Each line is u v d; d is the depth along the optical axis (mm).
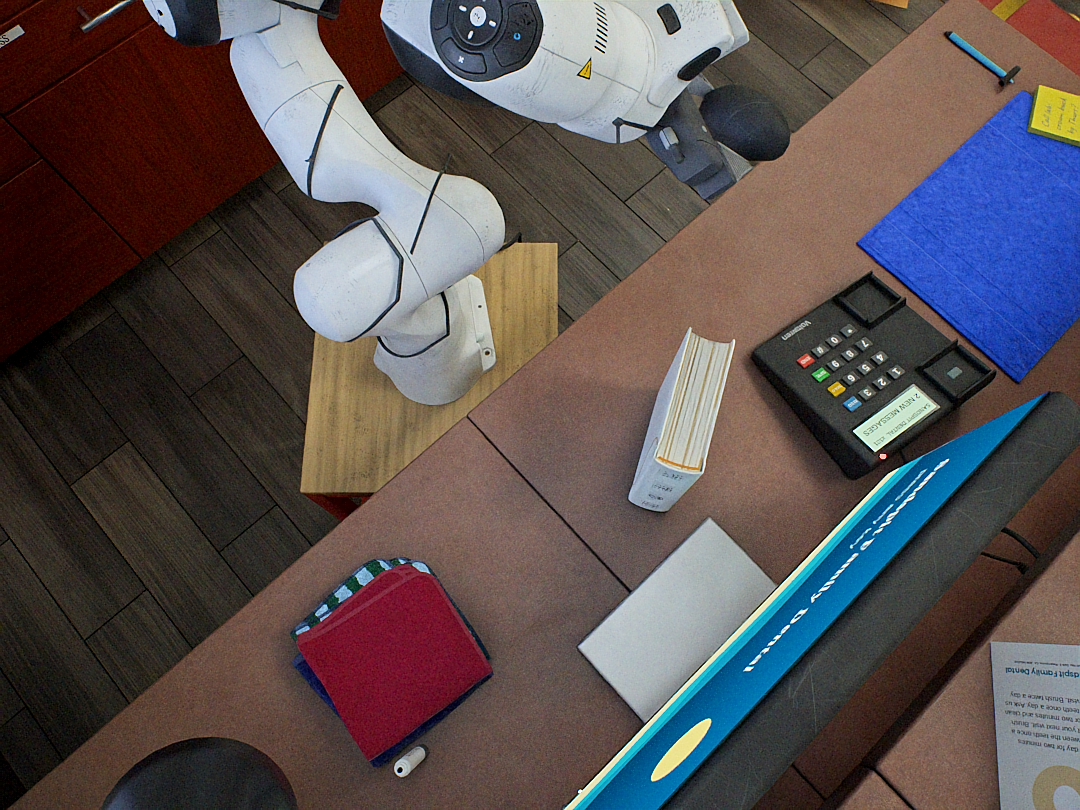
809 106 2044
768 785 499
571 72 478
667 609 919
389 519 960
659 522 963
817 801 872
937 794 593
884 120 1142
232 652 912
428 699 865
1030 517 970
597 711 897
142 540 1691
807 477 982
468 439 992
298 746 883
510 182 1967
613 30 497
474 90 481
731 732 512
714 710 594
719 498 973
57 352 1818
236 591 1661
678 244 1078
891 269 1065
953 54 1179
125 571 1671
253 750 571
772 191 1104
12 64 1261
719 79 2067
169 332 1836
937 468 669
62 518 1704
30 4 1220
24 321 1671
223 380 1802
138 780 531
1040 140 1130
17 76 1281
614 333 1037
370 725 846
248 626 921
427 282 887
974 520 550
